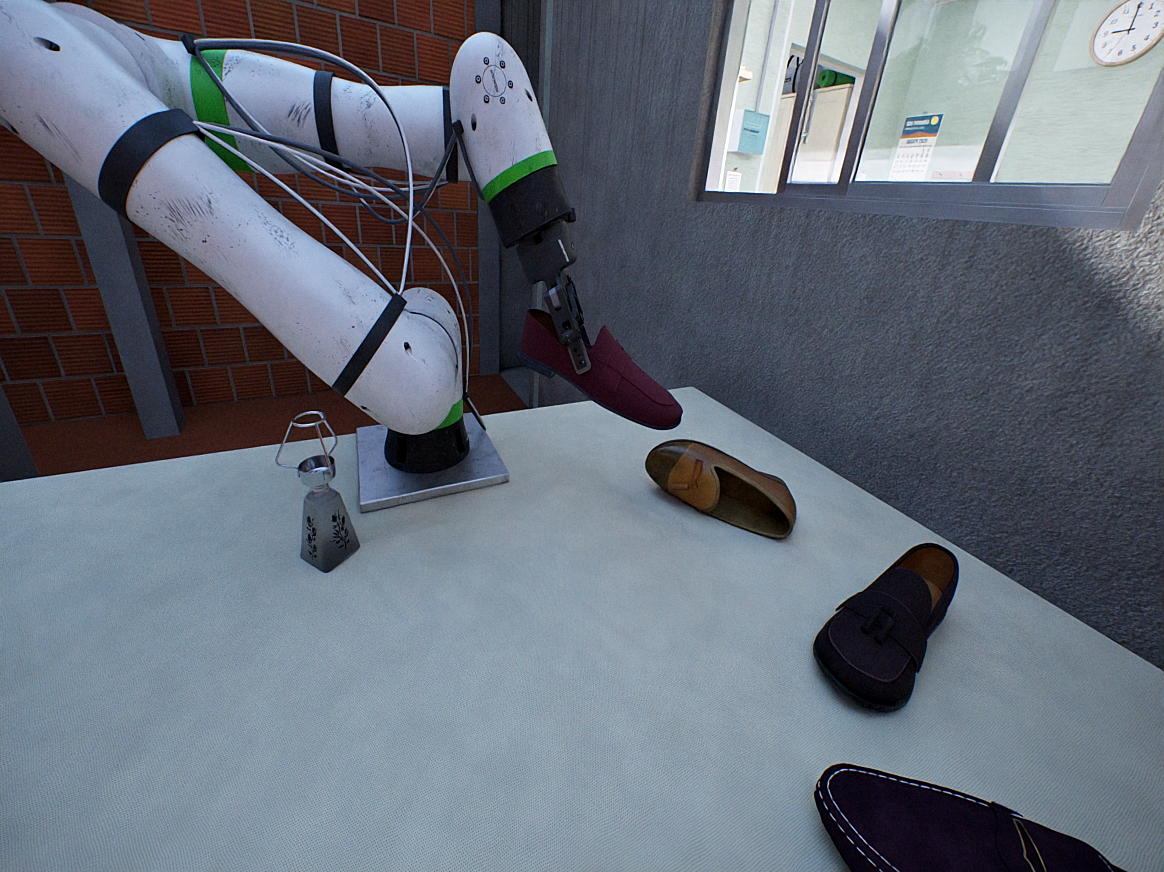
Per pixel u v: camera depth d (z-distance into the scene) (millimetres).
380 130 586
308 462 556
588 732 420
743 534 697
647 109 1558
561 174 2181
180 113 434
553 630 515
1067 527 735
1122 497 678
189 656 454
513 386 3306
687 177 1421
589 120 1901
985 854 305
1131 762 436
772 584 608
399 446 745
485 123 495
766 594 591
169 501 658
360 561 585
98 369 2339
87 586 517
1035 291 738
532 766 391
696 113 1358
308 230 2571
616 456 879
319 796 360
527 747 404
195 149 429
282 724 405
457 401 757
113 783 357
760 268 1213
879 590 515
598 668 478
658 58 1480
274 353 2702
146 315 2099
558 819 360
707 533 692
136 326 2090
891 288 930
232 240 439
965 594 620
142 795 352
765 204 1232
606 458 869
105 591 513
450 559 601
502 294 3369
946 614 585
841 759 417
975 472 837
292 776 371
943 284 849
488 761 392
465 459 792
